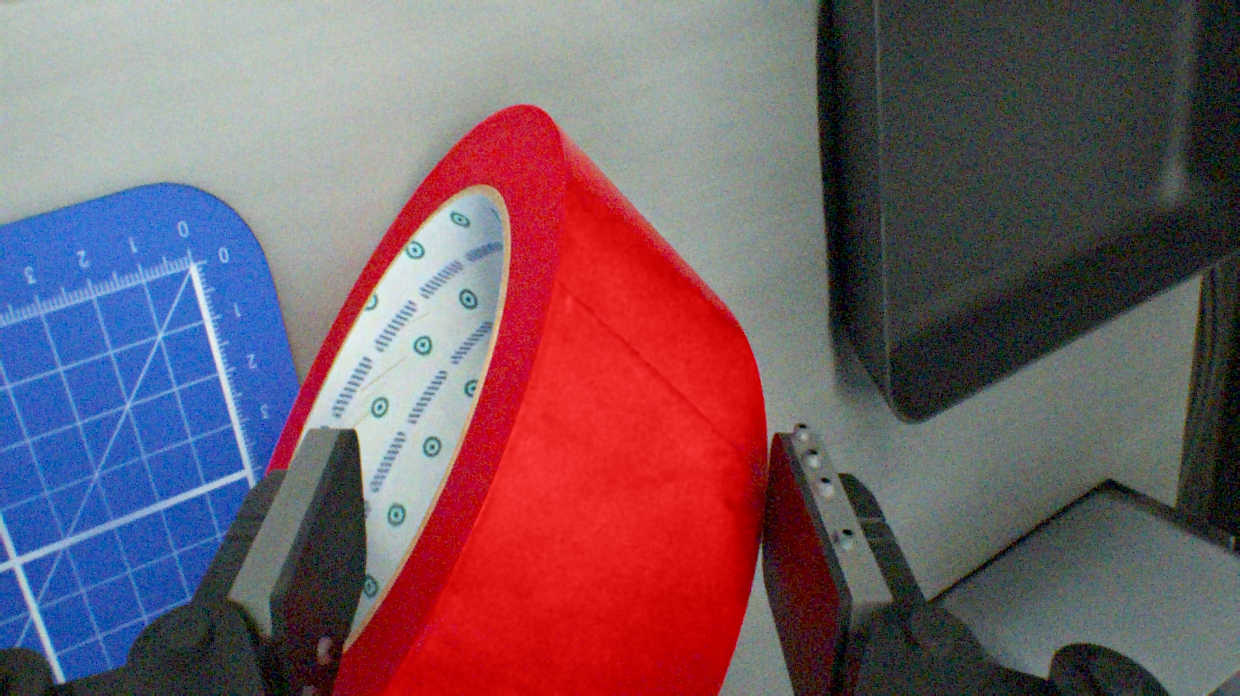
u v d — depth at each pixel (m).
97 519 0.192
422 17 0.194
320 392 0.189
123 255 0.180
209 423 0.196
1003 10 0.257
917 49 0.248
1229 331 0.732
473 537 0.111
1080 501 0.331
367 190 0.199
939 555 0.311
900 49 0.246
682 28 0.220
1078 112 0.280
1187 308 0.331
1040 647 0.280
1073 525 0.320
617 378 0.126
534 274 0.128
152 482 0.194
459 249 0.181
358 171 0.197
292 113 0.189
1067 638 0.280
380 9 0.190
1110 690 0.088
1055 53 0.269
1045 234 0.288
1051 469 0.323
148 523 0.196
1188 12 0.285
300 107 0.189
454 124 0.203
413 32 0.194
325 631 0.117
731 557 0.137
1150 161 0.299
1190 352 0.339
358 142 0.196
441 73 0.199
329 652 0.114
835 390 0.271
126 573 0.197
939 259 0.272
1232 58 0.281
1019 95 0.268
